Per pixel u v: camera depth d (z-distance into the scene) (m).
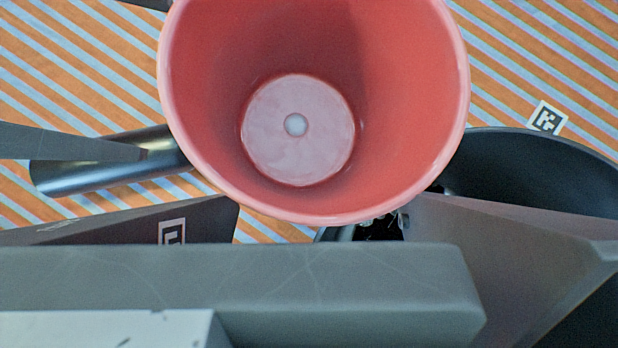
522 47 0.501
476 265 0.066
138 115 0.491
